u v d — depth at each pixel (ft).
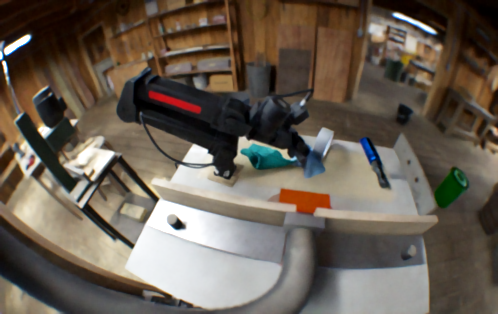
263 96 9.080
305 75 8.279
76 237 3.944
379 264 0.935
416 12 9.222
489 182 3.166
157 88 1.046
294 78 8.539
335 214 1.049
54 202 4.967
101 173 2.687
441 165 4.793
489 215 1.893
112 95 13.717
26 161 2.816
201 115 1.200
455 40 3.310
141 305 0.504
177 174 1.807
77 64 10.136
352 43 6.648
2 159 4.366
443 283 1.915
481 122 4.836
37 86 6.742
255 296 0.967
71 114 10.459
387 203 1.322
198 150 2.049
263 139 1.327
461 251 2.203
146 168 6.091
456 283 1.640
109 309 0.396
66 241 3.764
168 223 1.251
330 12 5.910
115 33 8.222
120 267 3.474
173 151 6.642
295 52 7.715
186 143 6.921
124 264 3.552
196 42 8.696
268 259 1.120
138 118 1.229
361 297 0.826
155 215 1.420
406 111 6.859
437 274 2.205
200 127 1.340
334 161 1.760
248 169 1.780
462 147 5.320
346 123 7.148
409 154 3.608
